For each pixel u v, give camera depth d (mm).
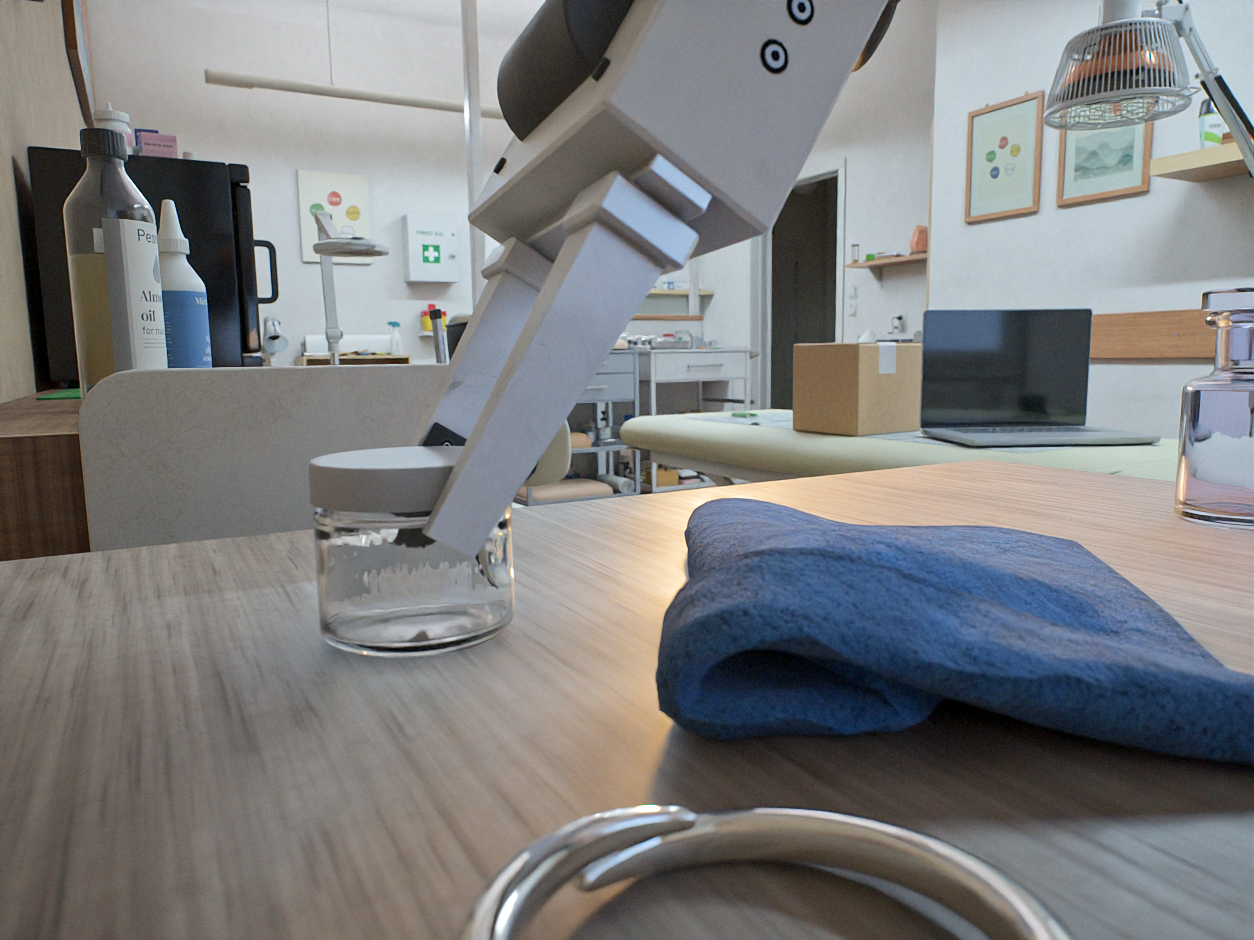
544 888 116
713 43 207
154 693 209
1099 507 432
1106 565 299
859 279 5837
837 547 209
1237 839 140
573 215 222
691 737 180
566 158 230
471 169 4141
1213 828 143
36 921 124
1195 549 340
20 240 1261
